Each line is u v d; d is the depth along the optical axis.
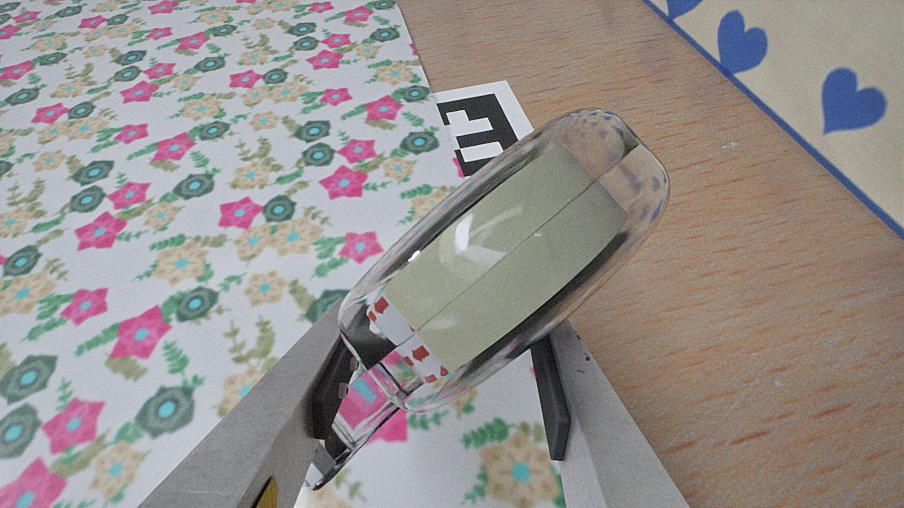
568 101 0.281
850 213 0.219
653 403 0.170
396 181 0.243
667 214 0.224
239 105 0.291
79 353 0.191
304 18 0.355
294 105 0.288
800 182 0.232
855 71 0.213
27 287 0.213
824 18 0.221
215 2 0.379
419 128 0.268
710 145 0.252
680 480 0.154
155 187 0.249
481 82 0.297
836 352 0.178
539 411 0.168
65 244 0.228
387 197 0.236
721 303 0.193
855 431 0.161
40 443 0.169
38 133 0.283
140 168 0.259
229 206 0.238
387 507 0.152
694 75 0.291
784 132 0.255
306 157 0.258
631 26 0.330
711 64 0.297
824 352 0.179
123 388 0.181
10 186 0.255
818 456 0.157
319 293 0.203
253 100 0.293
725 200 0.227
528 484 0.154
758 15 0.256
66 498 0.158
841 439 0.160
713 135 0.256
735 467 0.156
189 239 0.226
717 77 0.289
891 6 0.193
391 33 0.335
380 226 0.225
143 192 0.247
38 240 0.230
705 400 0.170
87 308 0.204
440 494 0.153
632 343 0.185
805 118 0.242
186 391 0.179
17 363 0.190
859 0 0.204
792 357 0.178
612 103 0.278
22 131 0.286
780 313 0.189
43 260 0.222
